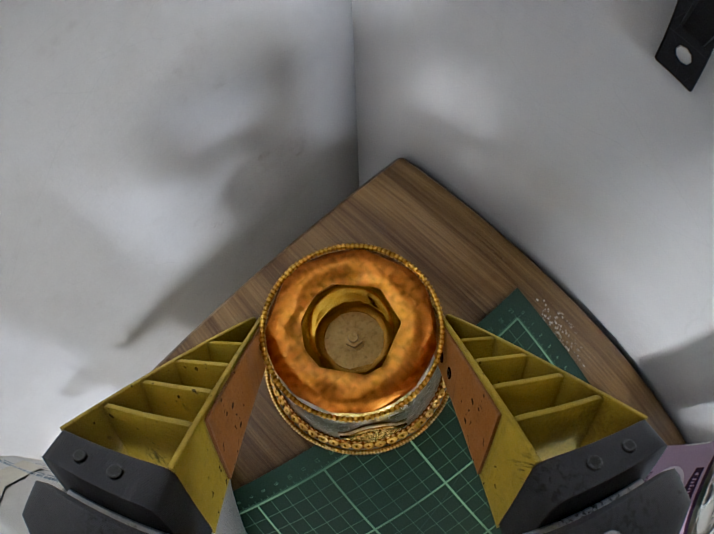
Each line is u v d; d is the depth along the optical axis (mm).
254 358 114
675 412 150
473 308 201
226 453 76
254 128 199
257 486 157
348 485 158
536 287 205
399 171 245
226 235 254
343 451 163
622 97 91
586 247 169
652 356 158
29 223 103
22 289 115
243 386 99
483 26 122
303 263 136
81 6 58
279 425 176
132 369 258
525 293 204
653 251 124
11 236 95
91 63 85
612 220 140
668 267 118
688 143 73
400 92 207
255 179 235
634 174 111
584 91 107
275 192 264
